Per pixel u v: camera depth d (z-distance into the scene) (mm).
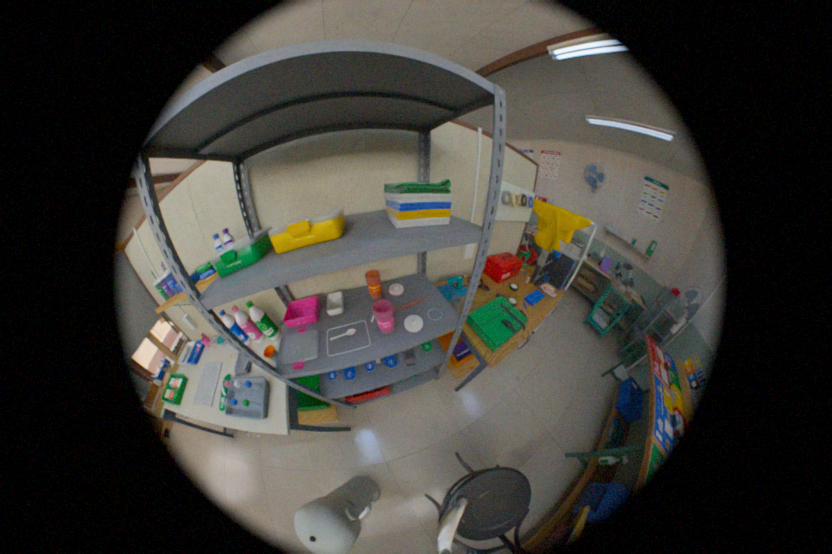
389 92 166
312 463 294
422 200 295
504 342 523
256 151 176
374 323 532
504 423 651
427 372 994
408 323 519
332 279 638
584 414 402
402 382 921
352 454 461
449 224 353
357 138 360
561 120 721
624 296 655
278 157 254
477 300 809
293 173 324
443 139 477
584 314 1428
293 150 272
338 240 261
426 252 727
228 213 223
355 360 400
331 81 83
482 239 332
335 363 379
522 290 880
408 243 257
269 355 371
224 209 202
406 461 474
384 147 422
